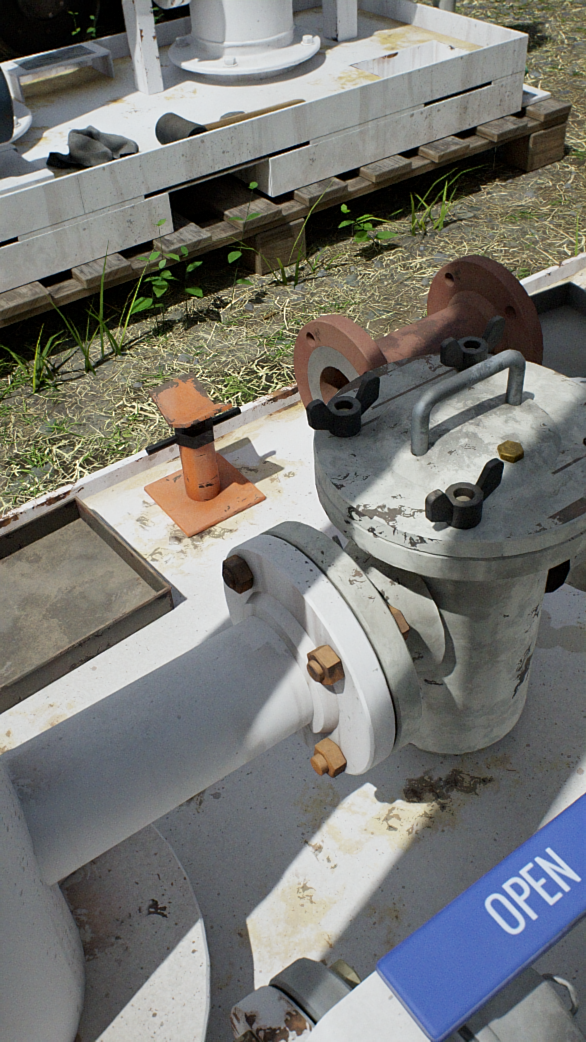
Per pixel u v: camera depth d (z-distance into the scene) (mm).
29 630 1016
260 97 2038
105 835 606
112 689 955
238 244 1984
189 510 1137
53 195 1656
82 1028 647
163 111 2008
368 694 626
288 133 1871
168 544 1107
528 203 2152
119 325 1740
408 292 1887
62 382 1718
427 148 2079
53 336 1731
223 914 777
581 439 672
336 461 669
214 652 661
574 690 922
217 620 1015
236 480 1173
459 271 1189
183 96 2070
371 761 662
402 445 667
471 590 687
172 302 1909
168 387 1092
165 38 2346
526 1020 480
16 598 1052
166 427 1599
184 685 640
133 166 1715
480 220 2092
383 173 2004
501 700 790
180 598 1042
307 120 1880
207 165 1803
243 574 690
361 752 666
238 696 642
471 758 873
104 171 1688
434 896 779
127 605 1035
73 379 1716
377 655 633
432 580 689
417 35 2301
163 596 1008
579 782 848
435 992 362
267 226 1913
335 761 694
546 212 2114
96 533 1122
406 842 815
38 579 1072
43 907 581
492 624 716
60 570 1081
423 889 784
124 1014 652
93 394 1684
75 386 1706
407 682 642
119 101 2070
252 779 869
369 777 864
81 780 597
